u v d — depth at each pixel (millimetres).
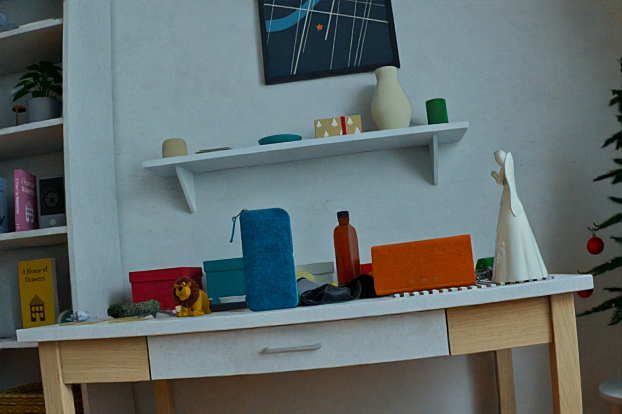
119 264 1794
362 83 1805
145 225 1828
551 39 1761
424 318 1050
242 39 1858
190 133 1843
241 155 1649
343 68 1795
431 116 1661
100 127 1758
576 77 1741
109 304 1686
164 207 1827
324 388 1724
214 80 1853
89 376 1102
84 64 1677
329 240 1767
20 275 1703
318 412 1718
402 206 1756
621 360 1642
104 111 1797
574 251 1691
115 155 1862
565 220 1703
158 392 1676
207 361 1080
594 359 1652
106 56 1843
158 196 1833
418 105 1781
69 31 1590
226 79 1850
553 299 1024
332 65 1804
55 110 1688
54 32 1643
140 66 1884
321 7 1827
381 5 1808
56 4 1907
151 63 1881
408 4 1817
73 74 1601
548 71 1752
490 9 1789
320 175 1789
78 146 1600
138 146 1857
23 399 1522
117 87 1885
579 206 1702
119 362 1099
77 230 1545
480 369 1685
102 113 1781
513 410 1572
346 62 1801
